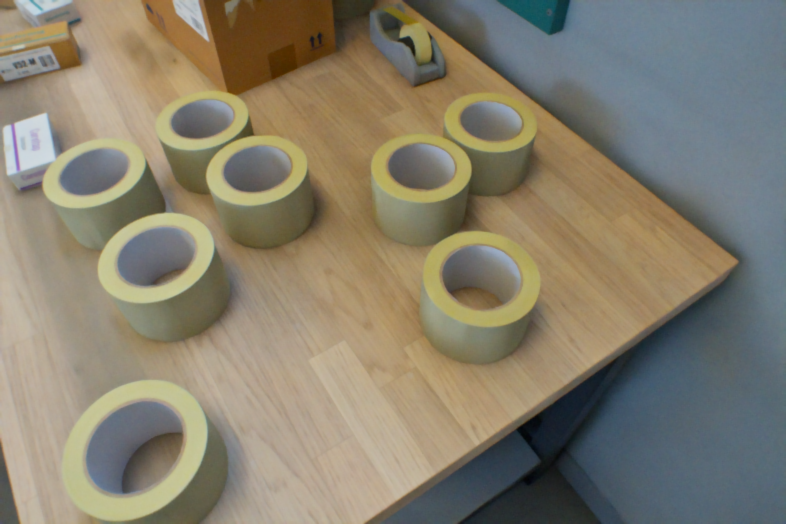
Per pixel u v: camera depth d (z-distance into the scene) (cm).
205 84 86.6
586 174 74.4
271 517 48.4
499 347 55.1
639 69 68.1
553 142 78.3
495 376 56.6
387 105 83.3
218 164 64.6
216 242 67.2
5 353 58.0
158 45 93.4
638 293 62.7
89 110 82.8
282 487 49.9
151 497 42.2
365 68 89.1
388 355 58.0
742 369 74.7
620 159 77.2
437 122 80.9
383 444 52.3
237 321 60.5
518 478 116.4
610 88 73.2
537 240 67.4
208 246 57.1
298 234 67.5
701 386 82.8
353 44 93.3
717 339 76.3
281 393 55.4
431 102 83.7
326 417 53.9
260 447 52.1
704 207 68.8
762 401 74.1
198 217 69.7
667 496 102.8
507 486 115.4
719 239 69.0
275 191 61.9
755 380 73.6
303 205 65.4
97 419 45.9
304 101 83.9
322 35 88.2
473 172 69.1
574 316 60.9
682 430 91.0
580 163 75.7
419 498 113.8
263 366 57.2
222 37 77.3
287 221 64.5
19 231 68.3
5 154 72.4
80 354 58.0
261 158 68.1
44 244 67.0
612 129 76.0
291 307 61.6
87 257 65.8
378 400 55.0
